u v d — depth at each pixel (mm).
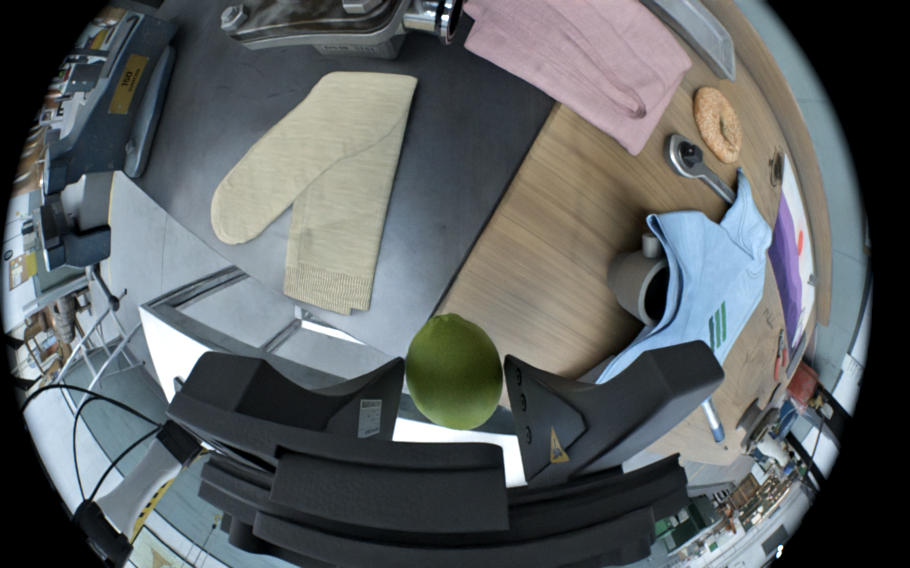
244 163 187
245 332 1313
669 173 173
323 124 173
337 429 63
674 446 286
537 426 87
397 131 178
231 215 202
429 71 166
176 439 245
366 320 231
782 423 428
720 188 152
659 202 183
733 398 257
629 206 187
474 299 220
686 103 145
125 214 1115
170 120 171
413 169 191
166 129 174
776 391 264
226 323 1307
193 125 176
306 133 178
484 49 149
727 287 186
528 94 167
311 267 214
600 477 56
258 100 172
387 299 224
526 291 216
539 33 135
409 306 225
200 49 142
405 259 213
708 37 94
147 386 1522
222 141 184
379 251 212
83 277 1276
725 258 182
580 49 136
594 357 232
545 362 236
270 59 158
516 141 180
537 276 211
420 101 174
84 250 136
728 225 165
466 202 197
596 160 179
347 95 165
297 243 210
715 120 124
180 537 657
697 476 1844
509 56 149
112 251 1231
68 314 1023
